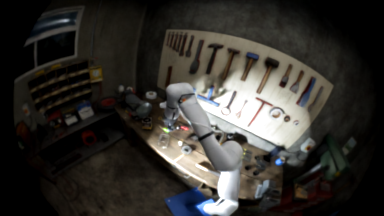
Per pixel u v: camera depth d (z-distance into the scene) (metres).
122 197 0.680
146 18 1.086
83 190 0.409
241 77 0.839
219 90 0.989
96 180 0.688
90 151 0.912
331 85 0.387
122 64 1.329
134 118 0.966
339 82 0.321
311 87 0.493
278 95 0.722
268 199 0.349
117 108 1.028
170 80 1.253
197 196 1.009
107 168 0.954
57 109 0.543
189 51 0.966
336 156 0.238
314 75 0.478
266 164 0.745
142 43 1.305
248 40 0.680
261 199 0.429
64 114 0.533
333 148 0.321
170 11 0.883
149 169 1.237
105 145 1.137
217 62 0.893
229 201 0.341
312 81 0.479
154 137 0.854
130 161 1.237
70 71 0.607
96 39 0.735
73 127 0.635
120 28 0.930
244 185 0.579
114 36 0.939
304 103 0.560
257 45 0.662
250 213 0.727
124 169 1.077
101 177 0.777
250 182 0.604
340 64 0.258
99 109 0.999
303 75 0.542
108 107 1.055
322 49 0.347
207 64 0.948
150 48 1.256
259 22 0.570
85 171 0.688
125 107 1.089
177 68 1.135
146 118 0.860
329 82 0.395
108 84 1.270
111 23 0.763
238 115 0.981
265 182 0.551
